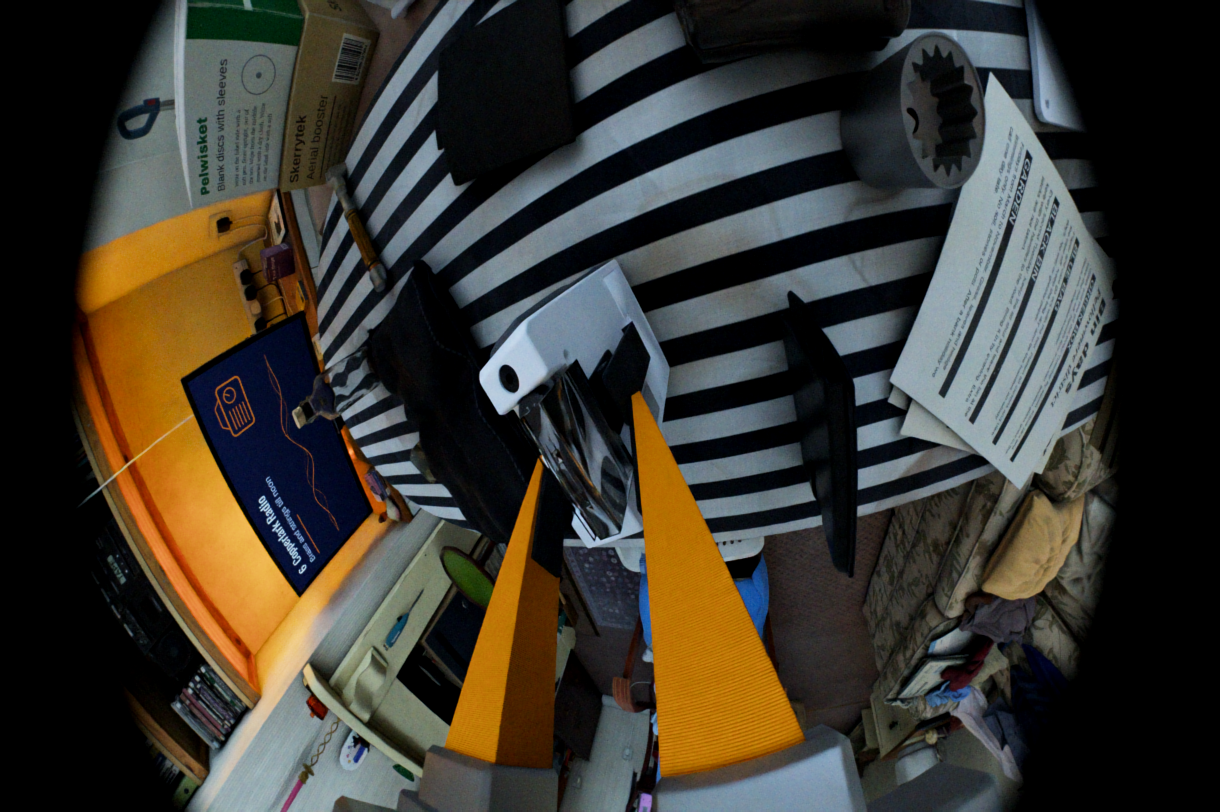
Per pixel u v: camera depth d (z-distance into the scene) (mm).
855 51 72
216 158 106
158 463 331
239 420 475
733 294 141
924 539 631
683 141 122
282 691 433
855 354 128
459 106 133
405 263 204
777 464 168
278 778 310
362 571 841
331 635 629
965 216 70
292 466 655
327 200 282
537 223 160
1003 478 300
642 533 228
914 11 52
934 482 129
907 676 605
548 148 132
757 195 120
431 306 176
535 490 87
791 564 1142
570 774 1935
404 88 146
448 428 214
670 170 129
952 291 85
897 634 726
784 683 1572
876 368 125
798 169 108
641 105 121
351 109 211
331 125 202
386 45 183
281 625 657
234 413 459
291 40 111
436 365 179
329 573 876
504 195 159
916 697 572
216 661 309
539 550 74
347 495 880
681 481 57
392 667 779
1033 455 75
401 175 174
